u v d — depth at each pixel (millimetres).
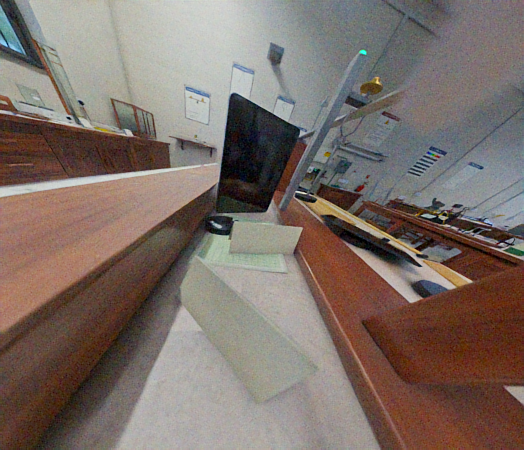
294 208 492
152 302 127
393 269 295
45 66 1078
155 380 87
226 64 1873
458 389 107
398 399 93
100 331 81
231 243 208
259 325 86
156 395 83
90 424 70
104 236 87
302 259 221
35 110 1007
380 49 1860
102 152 1272
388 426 83
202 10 1586
